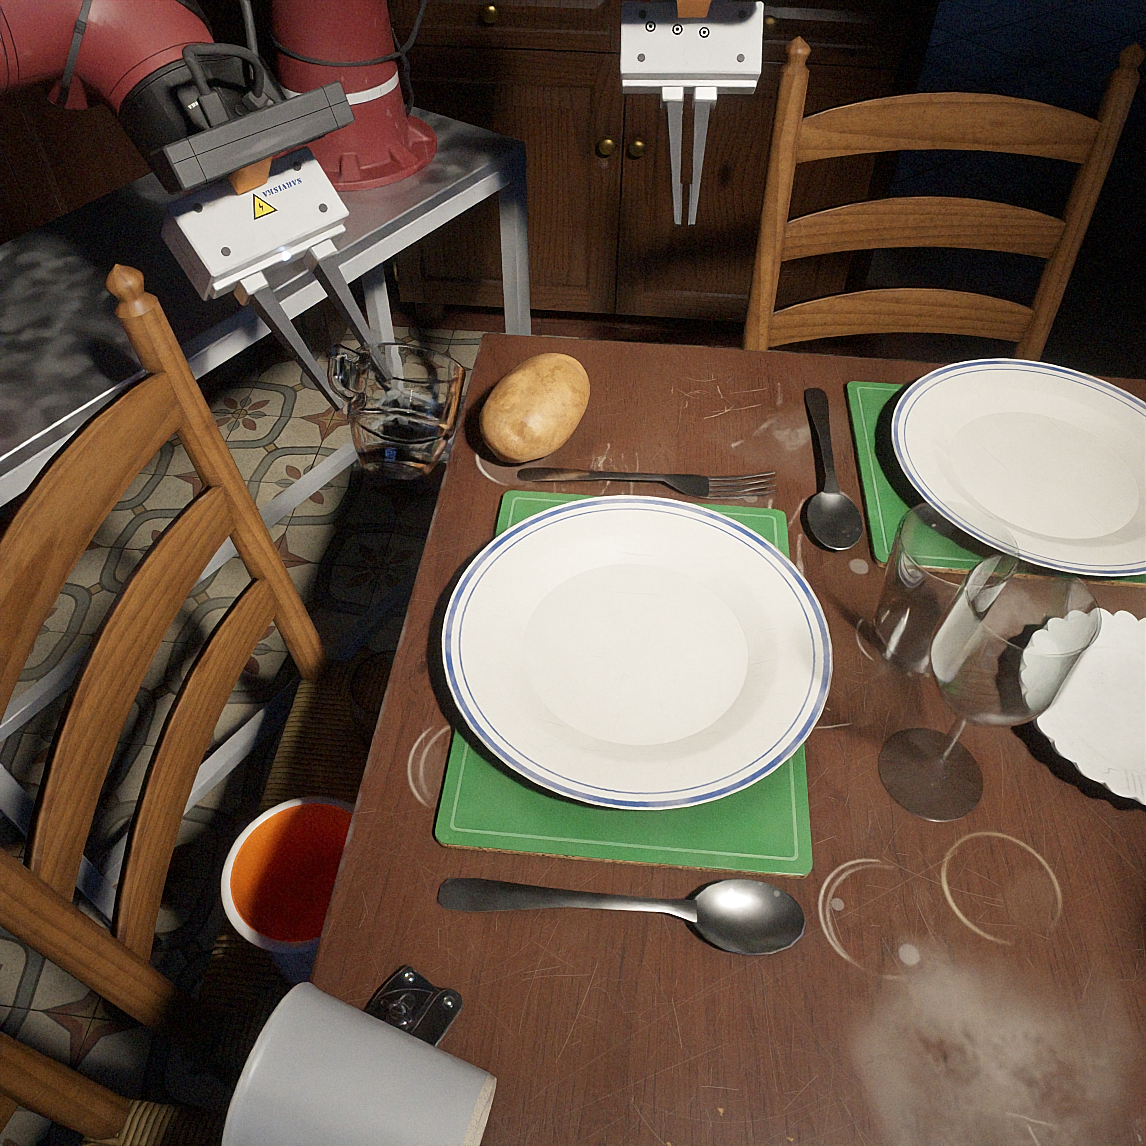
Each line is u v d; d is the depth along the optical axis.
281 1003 0.402
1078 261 2.420
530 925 0.501
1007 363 0.795
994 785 0.559
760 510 0.703
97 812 1.358
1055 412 0.773
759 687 0.584
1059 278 1.137
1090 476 0.727
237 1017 0.765
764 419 0.783
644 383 0.814
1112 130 1.015
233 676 0.831
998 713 0.593
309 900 0.831
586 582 0.648
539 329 2.175
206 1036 0.731
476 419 0.779
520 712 0.565
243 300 0.630
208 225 0.599
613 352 0.843
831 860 0.527
